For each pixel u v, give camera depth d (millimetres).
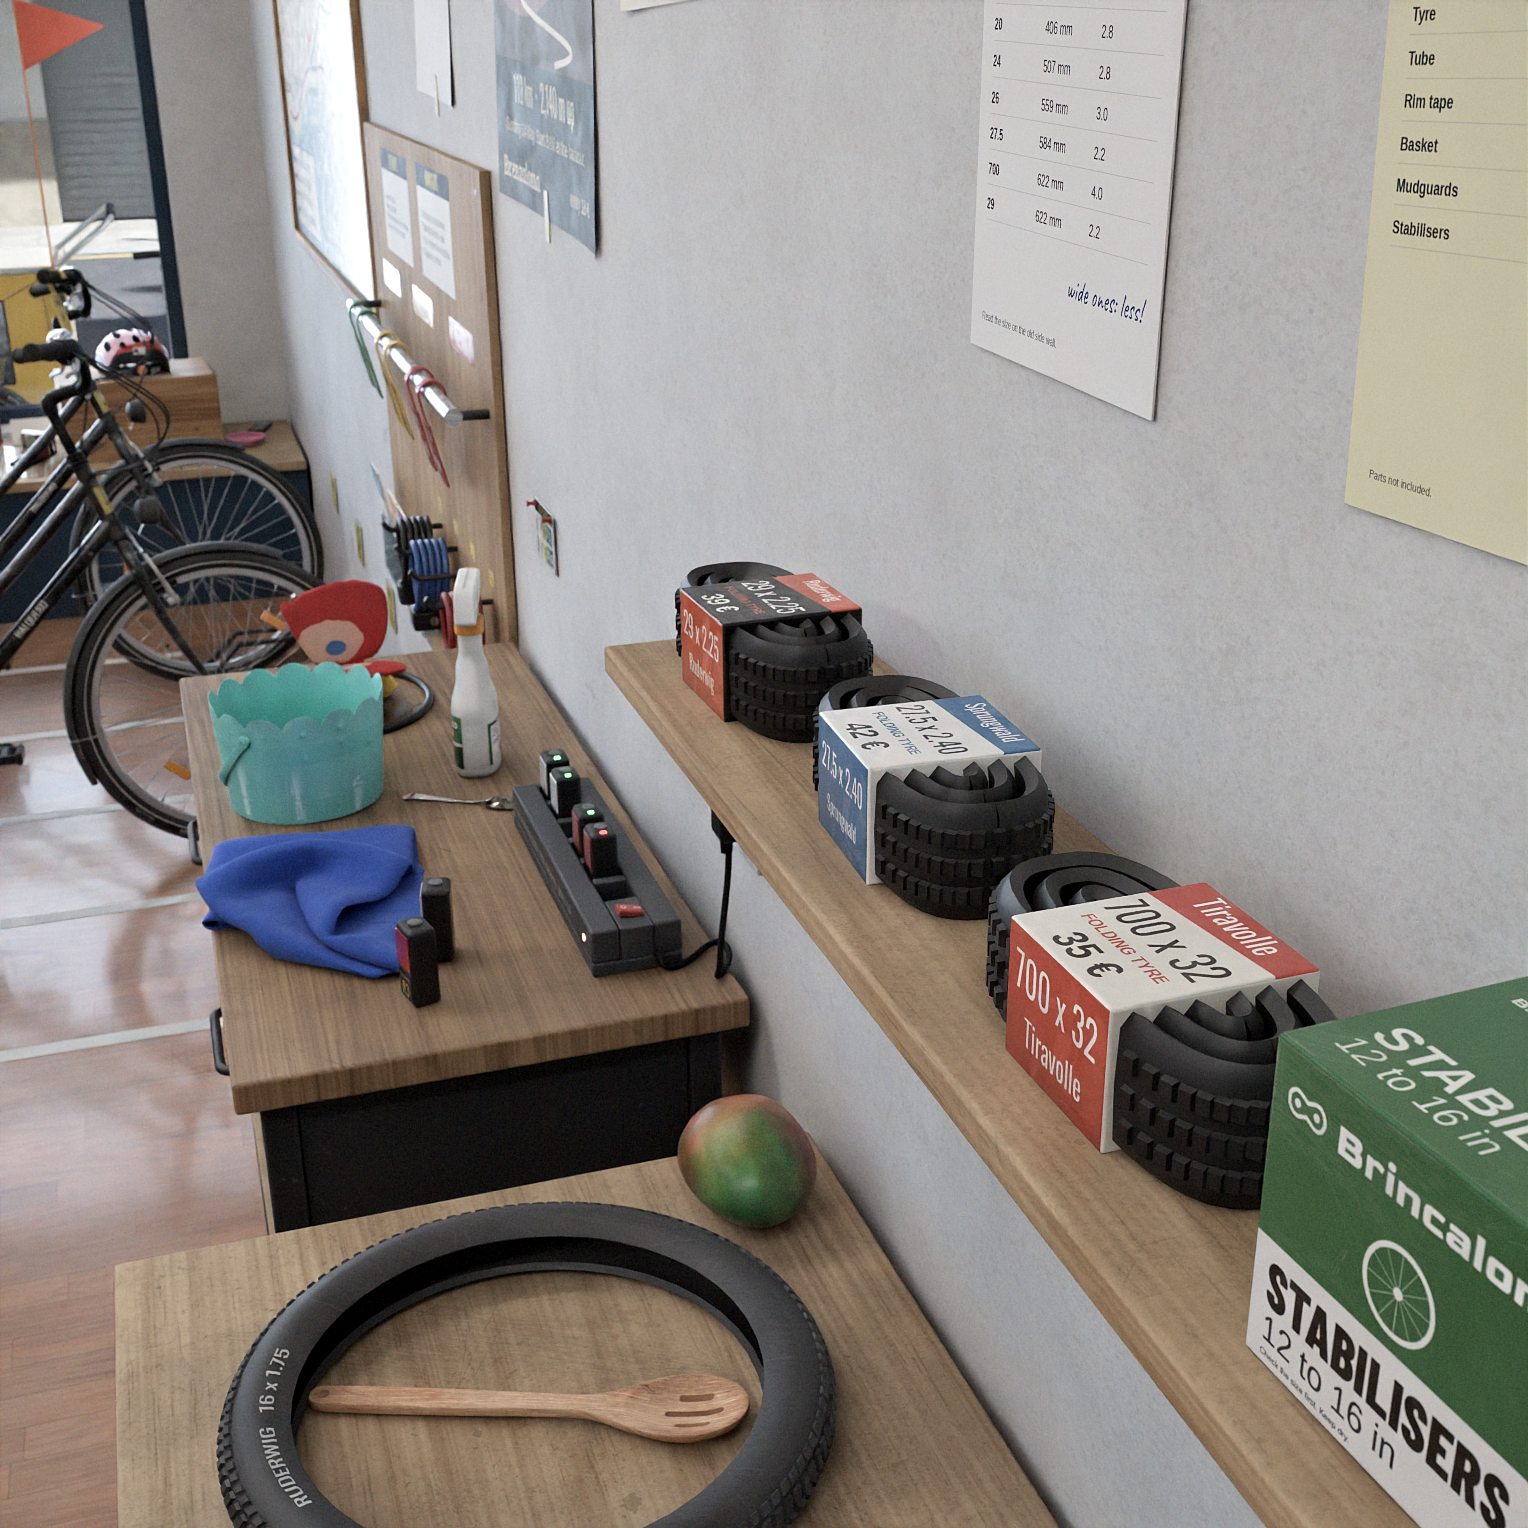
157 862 4066
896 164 1156
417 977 1636
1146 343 892
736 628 1150
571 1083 1667
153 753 4659
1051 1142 739
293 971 1714
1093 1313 1094
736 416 1535
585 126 1887
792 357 1385
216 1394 1266
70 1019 3439
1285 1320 601
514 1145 1671
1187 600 891
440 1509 1167
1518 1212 494
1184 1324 637
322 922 1718
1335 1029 582
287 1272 1387
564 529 2248
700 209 1557
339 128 3870
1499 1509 515
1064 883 821
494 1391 1247
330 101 3963
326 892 1770
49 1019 3440
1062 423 989
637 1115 1700
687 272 1617
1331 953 813
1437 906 738
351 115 3652
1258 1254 610
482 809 2054
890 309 1194
